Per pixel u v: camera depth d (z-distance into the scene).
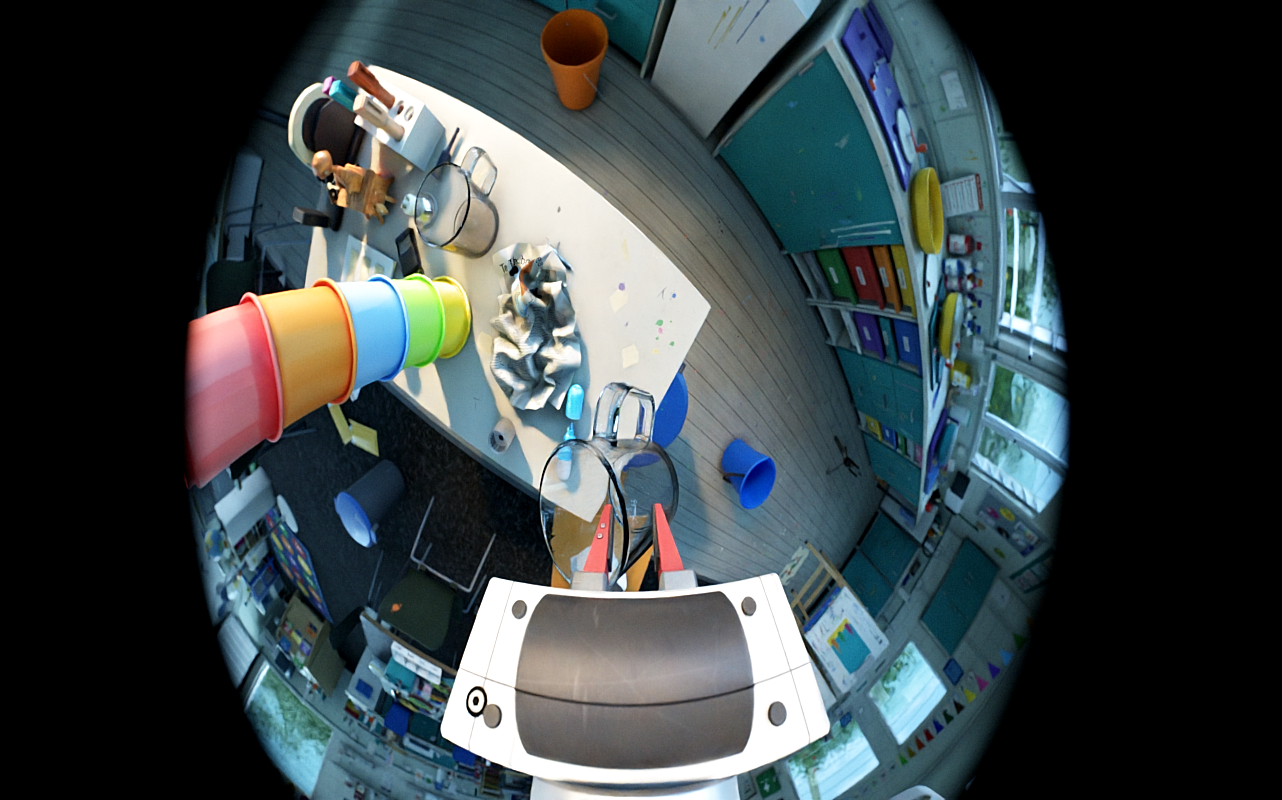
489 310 0.298
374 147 0.167
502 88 0.627
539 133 0.740
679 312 0.346
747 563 1.817
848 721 1.501
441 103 0.182
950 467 0.974
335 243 0.191
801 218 0.753
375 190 0.170
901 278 0.503
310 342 0.067
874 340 0.855
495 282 0.289
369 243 0.216
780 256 1.068
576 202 0.276
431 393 0.314
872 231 0.494
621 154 0.829
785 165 0.617
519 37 0.543
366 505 0.764
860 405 1.341
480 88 0.601
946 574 1.196
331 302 0.084
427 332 0.204
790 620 0.060
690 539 1.564
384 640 0.672
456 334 0.273
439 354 0.258
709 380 1.222
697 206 0.944
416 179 0.211
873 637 1.088
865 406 1.282
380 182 0.172
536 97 0.678
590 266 0.307
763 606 0.067
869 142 0.304
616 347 0.347
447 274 0.269
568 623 0.053
